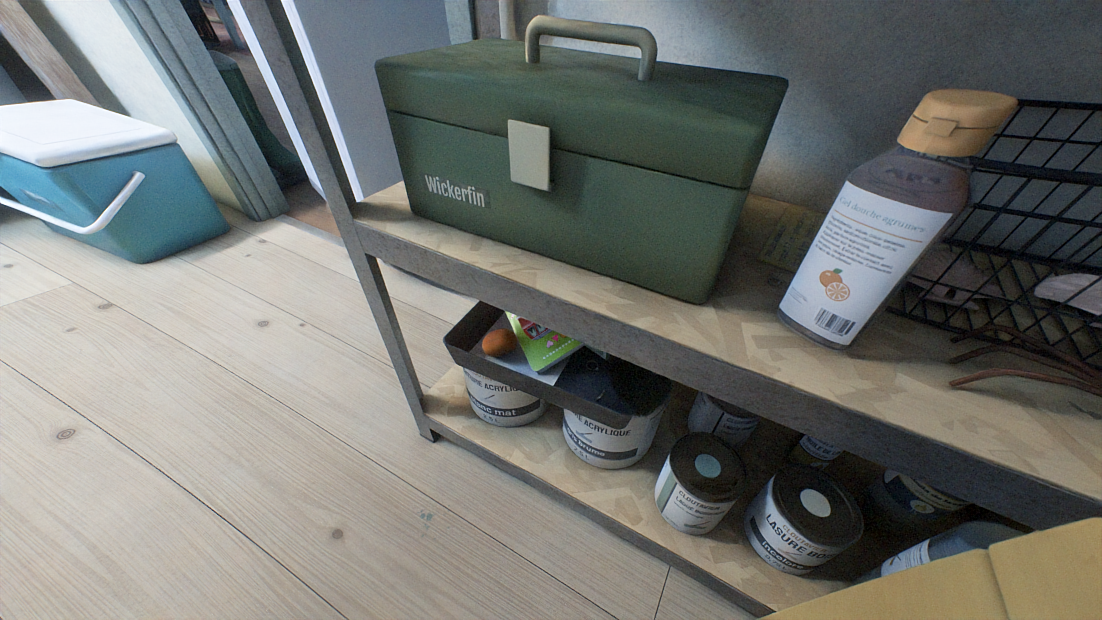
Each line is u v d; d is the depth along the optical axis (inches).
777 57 18.67
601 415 20.73
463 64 14.77
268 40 13.95
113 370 35.56
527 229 15.95
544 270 15.89
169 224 47.00
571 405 21.38
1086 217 17.45
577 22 14.10
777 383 12.20
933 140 9.05
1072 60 15.36
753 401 13.07
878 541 23.92
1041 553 6.94
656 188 12.54
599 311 14.20
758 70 19.26
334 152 17.67
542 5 22.12
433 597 24.06
